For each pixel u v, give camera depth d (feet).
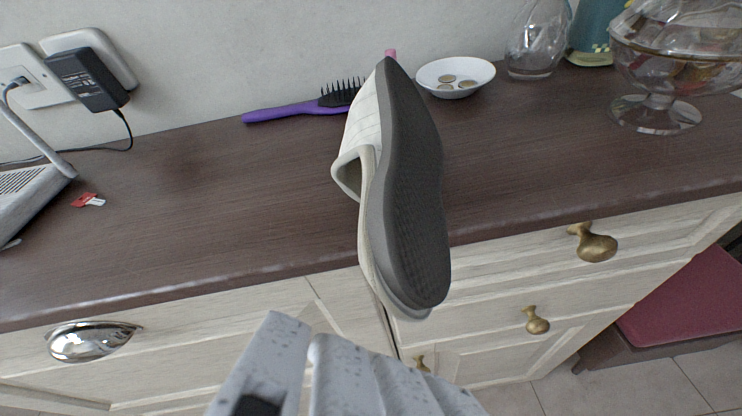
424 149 0.781
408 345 1.593
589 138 0.964
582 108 1.085
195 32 1.274
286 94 1.523
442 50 1.460
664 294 2.201
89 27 1.210
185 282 0.815
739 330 2.072
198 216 1.003
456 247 0.907
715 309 2.079
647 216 0.915
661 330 2.042
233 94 1.489
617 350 2.232
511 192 0.854
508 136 1.039
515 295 1.246
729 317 2.032
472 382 2.563
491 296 1.238
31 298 0.863
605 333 2.328
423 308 0.474
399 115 0.721
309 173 1.073
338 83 1.395
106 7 1.174
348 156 0.685
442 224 0.645
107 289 0.840
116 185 1.229
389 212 0.460
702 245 1.117
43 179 1.179
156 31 1.253
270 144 1.263
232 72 1.412
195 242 0.917
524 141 1.006
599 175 0.846
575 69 1.296
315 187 1.012
